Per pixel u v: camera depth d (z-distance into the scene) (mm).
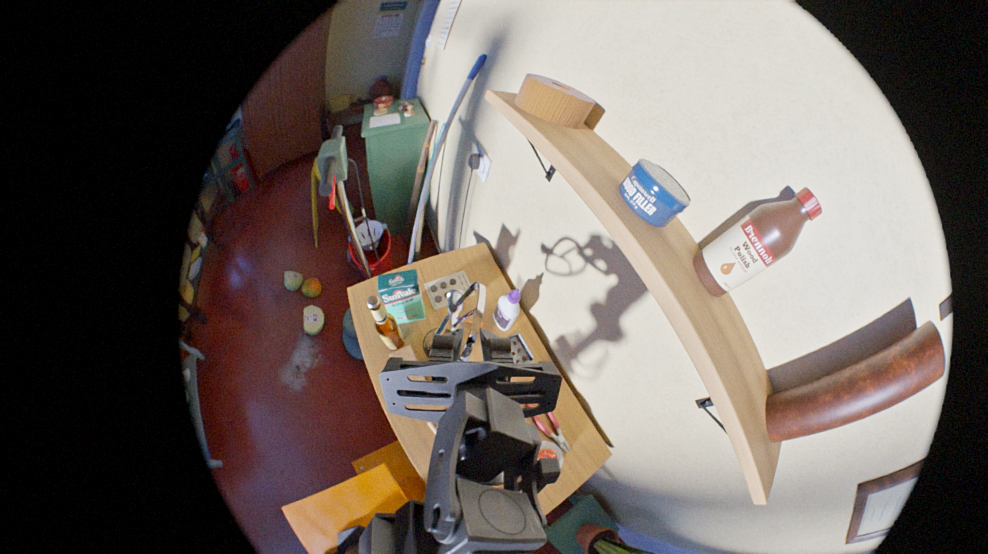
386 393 137
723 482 352
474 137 580
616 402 544
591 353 548
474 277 654
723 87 142
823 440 170
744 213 209
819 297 163
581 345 566
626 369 476
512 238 623
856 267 111
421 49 922
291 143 689
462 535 55
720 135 184
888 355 65
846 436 134
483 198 670
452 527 58
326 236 1046
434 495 72
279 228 788
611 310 448
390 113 704
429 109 814
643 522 705
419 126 775
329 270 1007
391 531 65
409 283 390
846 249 117
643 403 472
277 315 695
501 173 546
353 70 731
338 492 258
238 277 468
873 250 84
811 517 162
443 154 823
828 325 159
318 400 735
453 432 94
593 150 255
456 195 841
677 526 535
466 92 466
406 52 973
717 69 131
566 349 624
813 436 186
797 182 140
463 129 614
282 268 776
